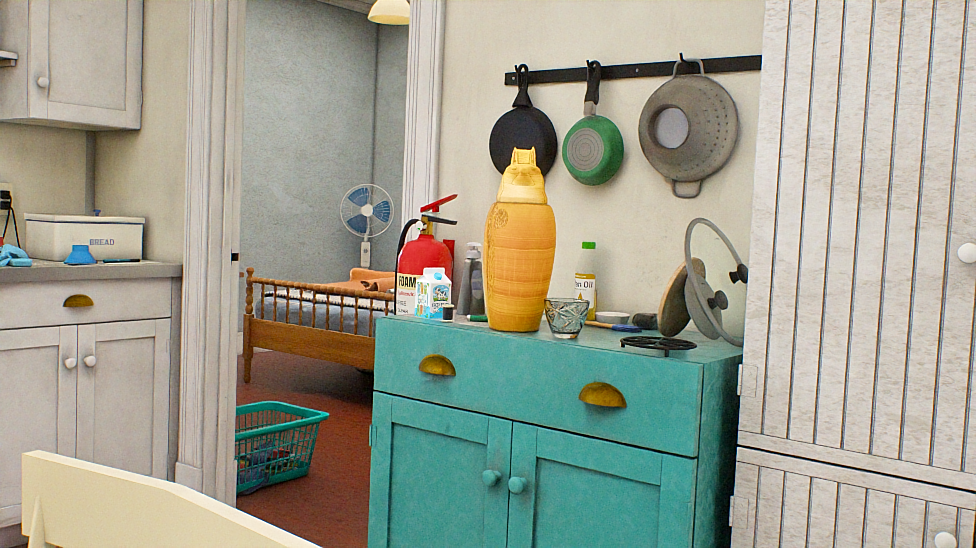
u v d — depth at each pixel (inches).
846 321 61.57
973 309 56.92
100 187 142.57
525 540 73.03
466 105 97.96
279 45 274.80
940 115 57.73
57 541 34.26
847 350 61.65
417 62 101.14
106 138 141.14
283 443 159.25
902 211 59.24
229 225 127.61
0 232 132.68
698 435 64.45
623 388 67.26
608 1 87.14
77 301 117.14
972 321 56.97
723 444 67.95
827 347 62.38
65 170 139.59
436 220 95.37
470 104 97.62
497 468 74.55
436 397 78.34
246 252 271.06
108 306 121.53
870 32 60.21
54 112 124.79
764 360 65.08
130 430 125.86
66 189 139.94
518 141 91.32
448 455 78.11
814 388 62.99
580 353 69.43
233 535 28.54
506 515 74.12
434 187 100.23
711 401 65.58
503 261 75.44
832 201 62.01
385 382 81.96
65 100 126.18
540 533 72.51
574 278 90.29
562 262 91.09
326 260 296.46
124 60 132.59
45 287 114.62
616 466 67.81
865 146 60.56
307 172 287.27
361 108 303.57
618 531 68.20
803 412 63.49
